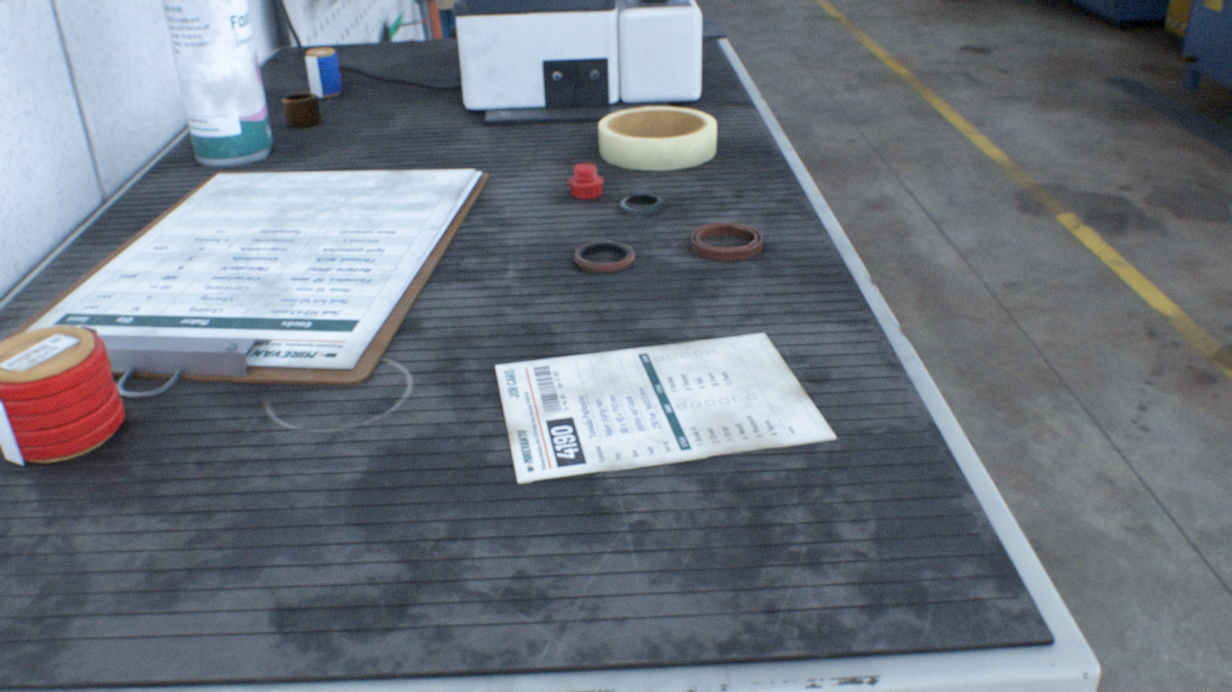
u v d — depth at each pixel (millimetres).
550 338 570
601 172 805
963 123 4318
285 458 474
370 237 692
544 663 360
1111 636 1746
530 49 921
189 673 359
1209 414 2336
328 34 1478
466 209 738
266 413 509
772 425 486
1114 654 1710
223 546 420
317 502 444
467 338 573
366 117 963
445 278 641
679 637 369
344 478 460
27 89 743
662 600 386
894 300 2891
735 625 374
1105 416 2344
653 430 485
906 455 463
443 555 411
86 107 834
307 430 496
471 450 476
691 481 451
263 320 590
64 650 370
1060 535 1985
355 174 800
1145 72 5001
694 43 924
